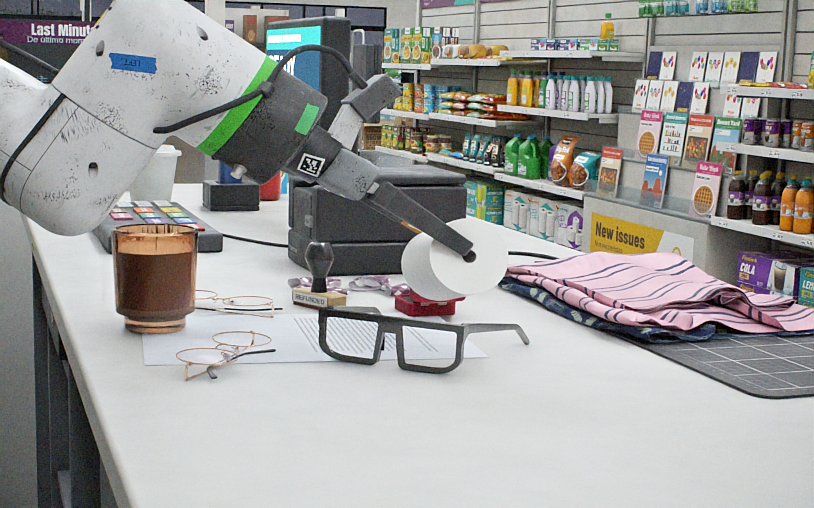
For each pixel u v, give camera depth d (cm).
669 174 606.6
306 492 77.2
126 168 104.8
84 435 166.4
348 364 110.5
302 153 108.5
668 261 153.8
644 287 140.6
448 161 859.5
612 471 82.9
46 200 102.9
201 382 102.9
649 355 117.1
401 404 98.0
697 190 577.8
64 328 125.0
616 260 151.6
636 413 97.1
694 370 111.3
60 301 135.2
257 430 89.9
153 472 80.1
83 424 166.1
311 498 76.2
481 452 86.3
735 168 569.1
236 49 104.7
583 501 77.0
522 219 756.6
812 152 499.5
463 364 111.7
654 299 135.5
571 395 102.0
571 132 761.4
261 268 160.2
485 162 807.5
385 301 140.3
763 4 574.2
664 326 122.6
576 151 755.8
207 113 103.0
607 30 696.0
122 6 102.5
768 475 82.8
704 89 604.2
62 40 744.9
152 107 103.1
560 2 770.8
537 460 84.8
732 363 113.5
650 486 80.1
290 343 117.7
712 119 582.6
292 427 90.9
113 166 103.8
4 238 274.6
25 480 285.3
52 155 102.0
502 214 813.5
